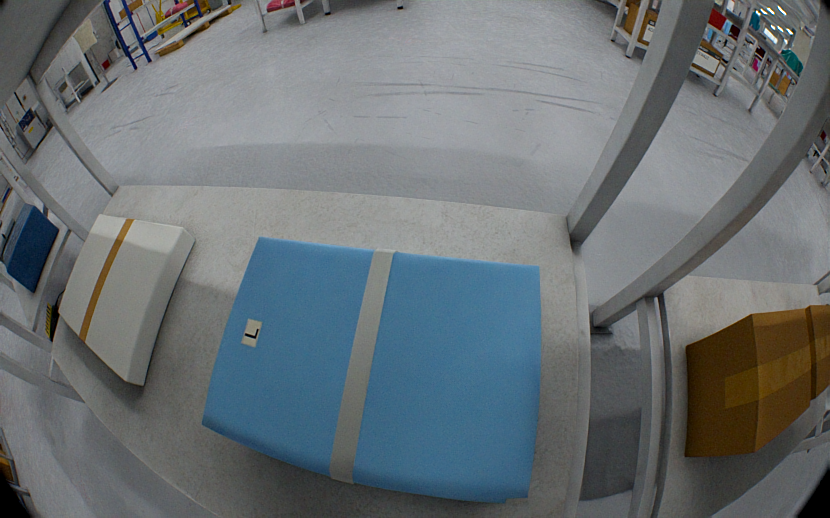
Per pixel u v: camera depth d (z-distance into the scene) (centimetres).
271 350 27.6
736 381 19.8
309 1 177.7
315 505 26.8
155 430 29.9
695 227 29.3
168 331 39.9
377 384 25.8
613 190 36.4
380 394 25.3
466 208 50.7
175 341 39.0
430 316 29.2
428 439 22.9
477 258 45.6
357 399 24.9
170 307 42.4
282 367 26.6
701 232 27.9
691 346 32.4
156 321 39.2
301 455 21.9
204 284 44.9
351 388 25.5
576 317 39.4
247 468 29.0
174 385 34.8
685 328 35.6
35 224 43.8
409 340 28.0
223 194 56.1
